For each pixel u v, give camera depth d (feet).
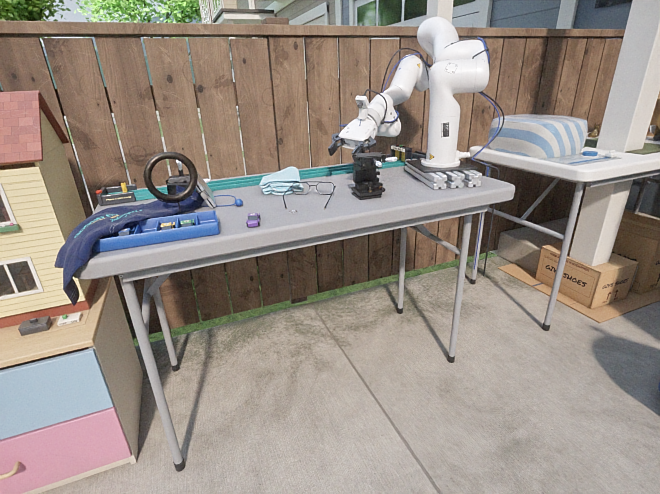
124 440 3.543
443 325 5.649
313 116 5.253
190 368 4.989
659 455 3.626
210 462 3.732
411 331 5.544
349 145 4.027
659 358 4.838
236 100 4.849
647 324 5.491
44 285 3.248
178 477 3.601
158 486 3.527
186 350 5.334
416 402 4.327
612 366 4.738
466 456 3.690
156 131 4.581
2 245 3.025
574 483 3.410
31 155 2.881
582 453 3.674
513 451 3.721
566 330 5.432
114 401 3.421
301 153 5.380
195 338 5.580
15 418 3.075
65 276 2.456
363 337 5.456
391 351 5.153
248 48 4.636
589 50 6.728
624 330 5.384
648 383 4.461
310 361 5.029
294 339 5.472
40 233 3.096
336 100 5.295
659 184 7.867
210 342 5.480
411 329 5.588
